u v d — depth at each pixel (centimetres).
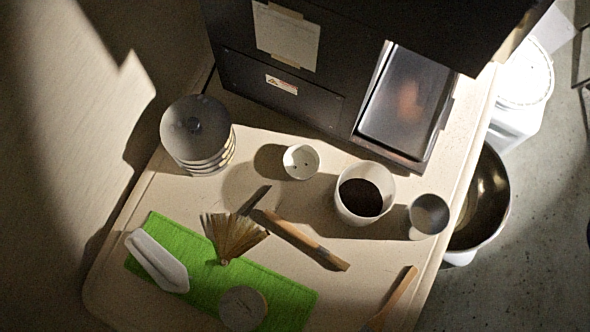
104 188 80.4
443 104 91.0
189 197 87.1
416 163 87.1
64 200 68.4
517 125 145.2
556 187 184.3
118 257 82.9
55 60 52.7
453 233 124.9
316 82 72.4
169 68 85.4
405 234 84.0
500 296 169.2
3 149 49.5
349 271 83.4
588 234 175.4
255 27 65.1
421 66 93.6
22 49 45.9
